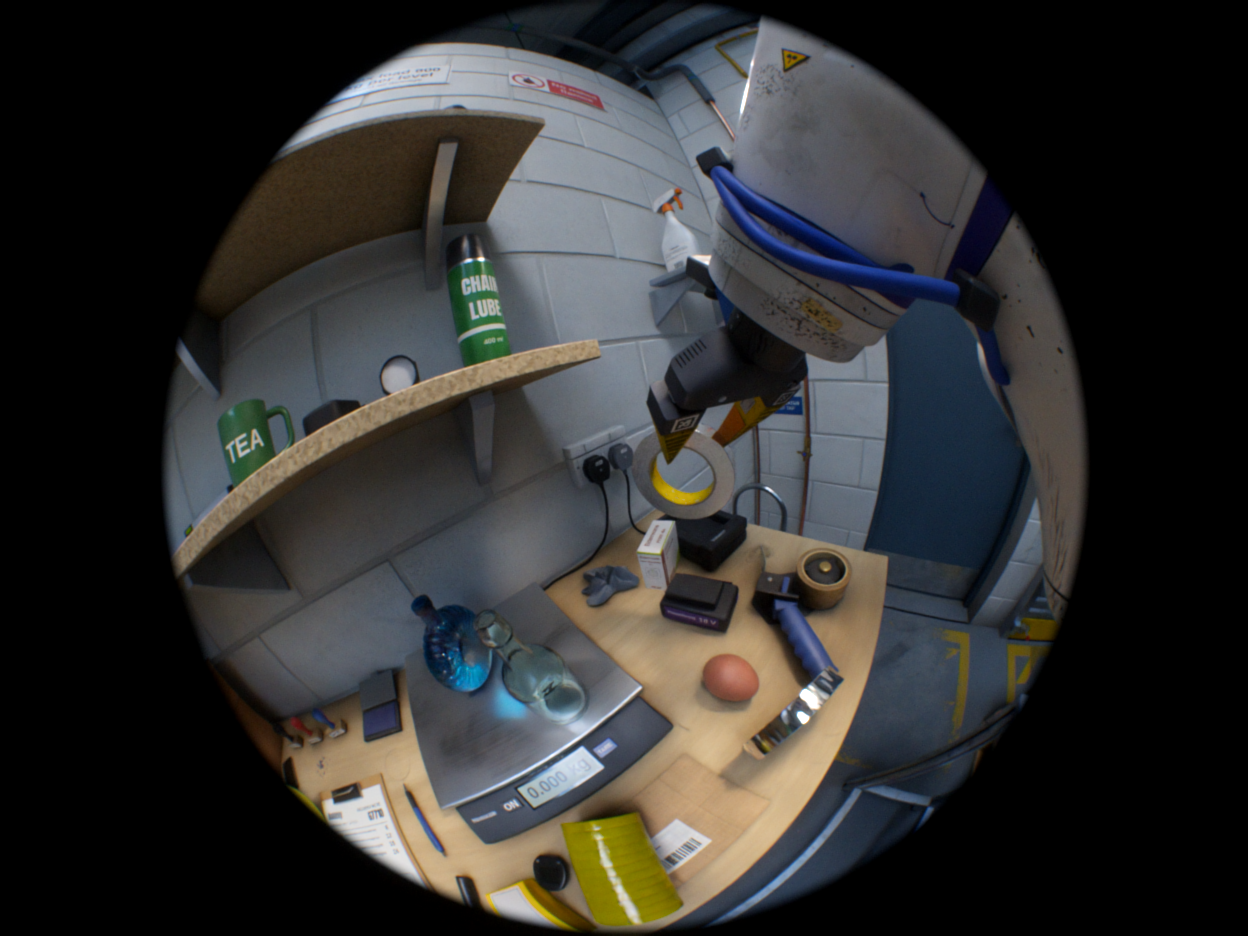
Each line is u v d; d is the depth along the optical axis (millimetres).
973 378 350
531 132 141
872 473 777
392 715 187
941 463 577
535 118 120
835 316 65
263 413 92
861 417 752
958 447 489
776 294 73
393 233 212
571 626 347
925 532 688
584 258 492
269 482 65
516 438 461
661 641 351
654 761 176
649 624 388
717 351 137
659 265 649
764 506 1266
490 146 142
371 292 232
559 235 435
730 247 76
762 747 118
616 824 77
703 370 141
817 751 118
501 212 338
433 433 359
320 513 223
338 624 222
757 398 210
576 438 548
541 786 131
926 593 681
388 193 125
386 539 310
